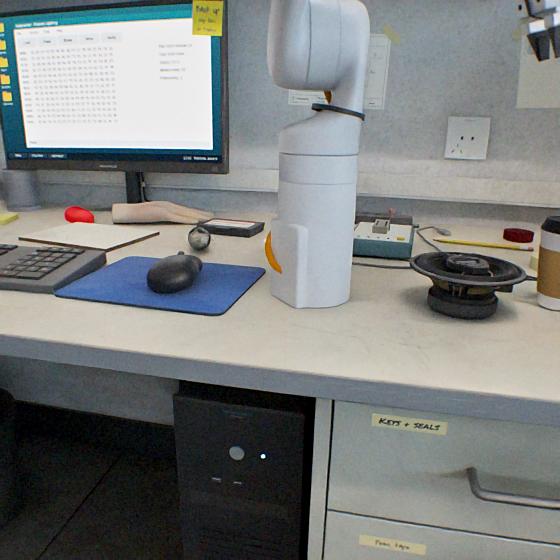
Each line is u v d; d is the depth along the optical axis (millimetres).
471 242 888
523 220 1054
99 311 566
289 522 659
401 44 997
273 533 672
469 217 1078
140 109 998
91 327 523
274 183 1125
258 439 626
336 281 579
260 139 1125
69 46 988
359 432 481
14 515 1232
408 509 497
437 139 1041
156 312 566
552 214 1036
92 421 1501
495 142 1017
